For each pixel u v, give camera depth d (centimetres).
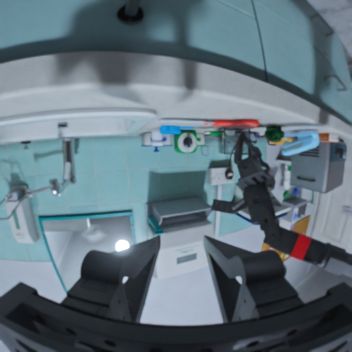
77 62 11.0
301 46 25.0
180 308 95.9
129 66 12.7
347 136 37.3
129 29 13.8
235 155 30.3
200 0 15.9
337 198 125.0
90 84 11.9
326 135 36.8
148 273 9.5
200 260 70.8
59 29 11.0
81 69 11.3
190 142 51.1
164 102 18.9
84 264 5.8
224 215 94.1
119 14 12.7
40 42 10.5
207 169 85.5
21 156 52.4
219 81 16.1
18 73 9.0
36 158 55.4
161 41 15.3
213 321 114.0
